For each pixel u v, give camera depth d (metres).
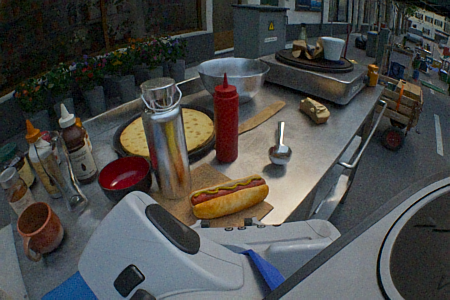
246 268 0.109
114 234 0.100
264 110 0.801
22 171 0.458
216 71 0.935
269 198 0.482
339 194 1.362
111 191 0.418
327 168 0.552
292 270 0.152
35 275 0.300
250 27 1.868
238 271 0.099
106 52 2.774
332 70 0.856
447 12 3.172
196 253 0.103
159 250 0.095
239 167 0.567
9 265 0.416
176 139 0.410
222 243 0.161
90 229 0.411
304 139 0.659
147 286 0.093
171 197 0.475
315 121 0.734
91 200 0.477
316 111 0.720
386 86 2.320
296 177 0.531
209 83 0.781
